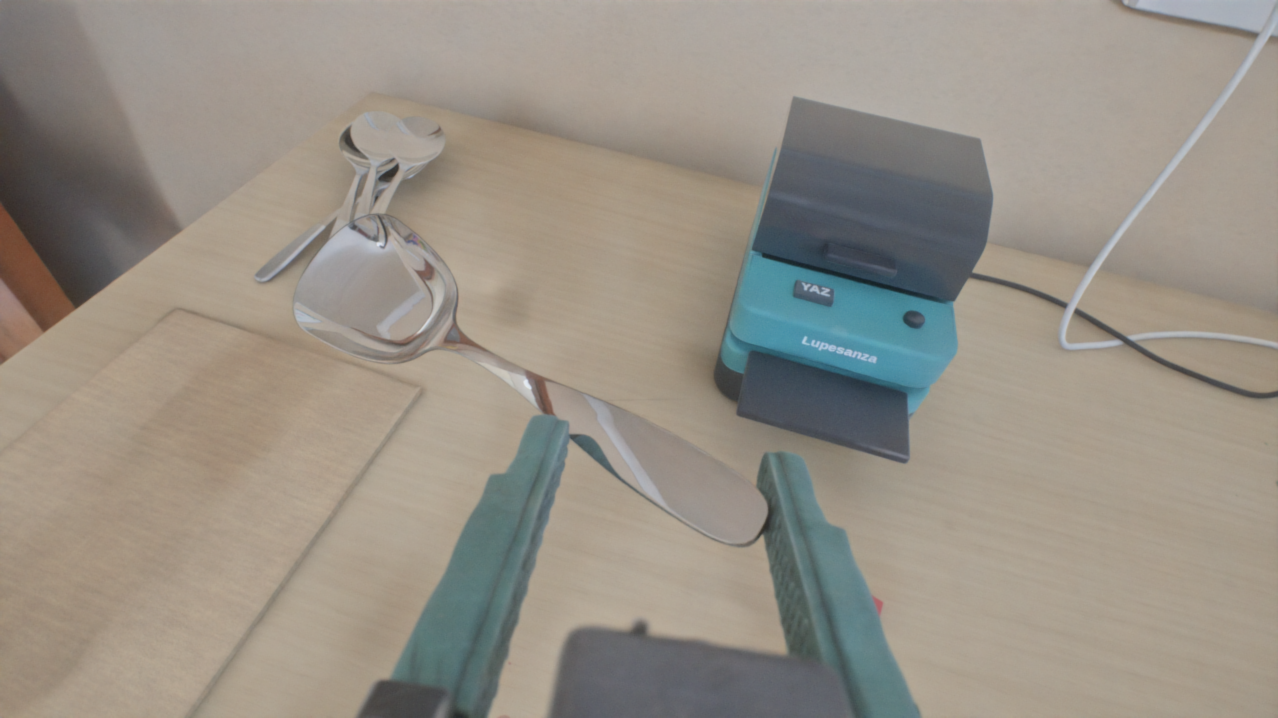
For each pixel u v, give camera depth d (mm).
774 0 495
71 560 290
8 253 648
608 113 597
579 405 196
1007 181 540
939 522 358
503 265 468
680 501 173
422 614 111
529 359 408
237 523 310
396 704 92
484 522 135
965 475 382
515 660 285
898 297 363
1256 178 488
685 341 434
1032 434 410
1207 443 421
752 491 168
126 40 692
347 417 358
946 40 482
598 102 592
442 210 505
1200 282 553
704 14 515
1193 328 504
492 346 412
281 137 726
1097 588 340
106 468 322
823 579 133
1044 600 332
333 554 309
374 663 278
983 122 513
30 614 273
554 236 498
